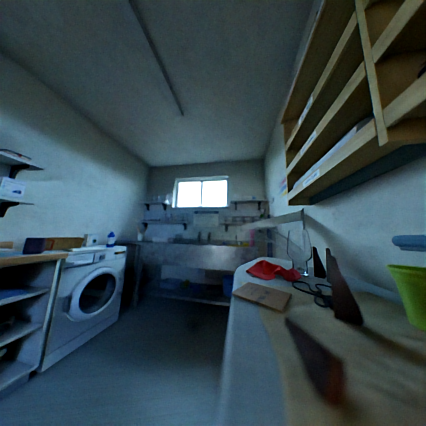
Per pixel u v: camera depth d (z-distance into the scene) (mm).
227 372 124
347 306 206
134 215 2466
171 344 1216
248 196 2223
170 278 2210
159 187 2754
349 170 480
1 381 782
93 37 986
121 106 1516
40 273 991
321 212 714
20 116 1176
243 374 121
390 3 319
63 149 1465
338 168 470
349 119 461
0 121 1078
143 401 796
